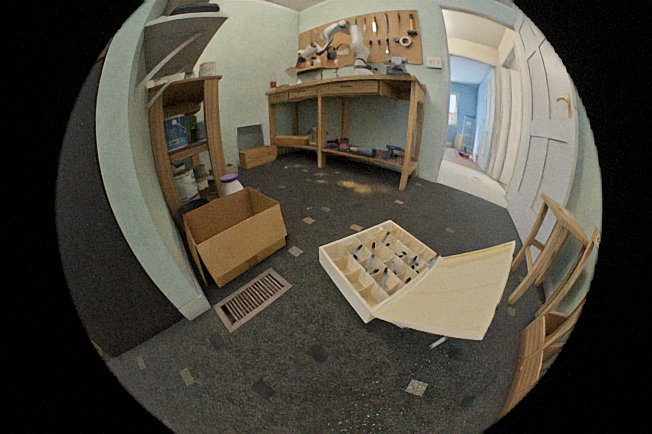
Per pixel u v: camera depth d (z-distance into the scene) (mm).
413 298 388
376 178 1555
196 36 213
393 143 1683
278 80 1870
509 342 208
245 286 548
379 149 1813
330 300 528
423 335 380
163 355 201
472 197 1274
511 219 920
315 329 432
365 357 347
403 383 253
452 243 754
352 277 555
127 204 193
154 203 346
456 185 1521
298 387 263
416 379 254
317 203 1120
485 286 239
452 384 195
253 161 1827
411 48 1062
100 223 124
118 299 149
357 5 1035
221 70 1243
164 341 250
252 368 293
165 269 302
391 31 1060
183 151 676
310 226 901
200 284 516
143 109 304
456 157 3137
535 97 386
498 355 194
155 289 280
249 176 1587
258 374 280
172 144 636
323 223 927
